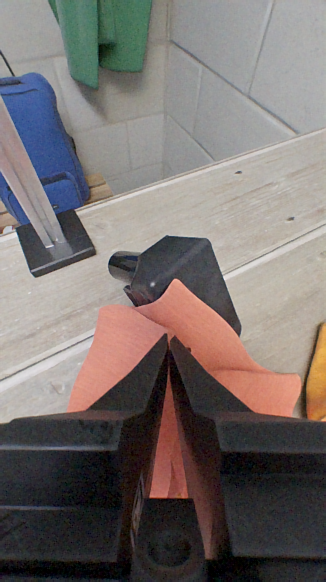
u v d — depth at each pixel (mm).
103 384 160
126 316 158
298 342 205
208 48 652
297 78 484
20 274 230
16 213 723
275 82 527
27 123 617
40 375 186
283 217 277
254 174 314
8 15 599
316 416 150
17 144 156
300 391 186
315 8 416
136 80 832
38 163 694
